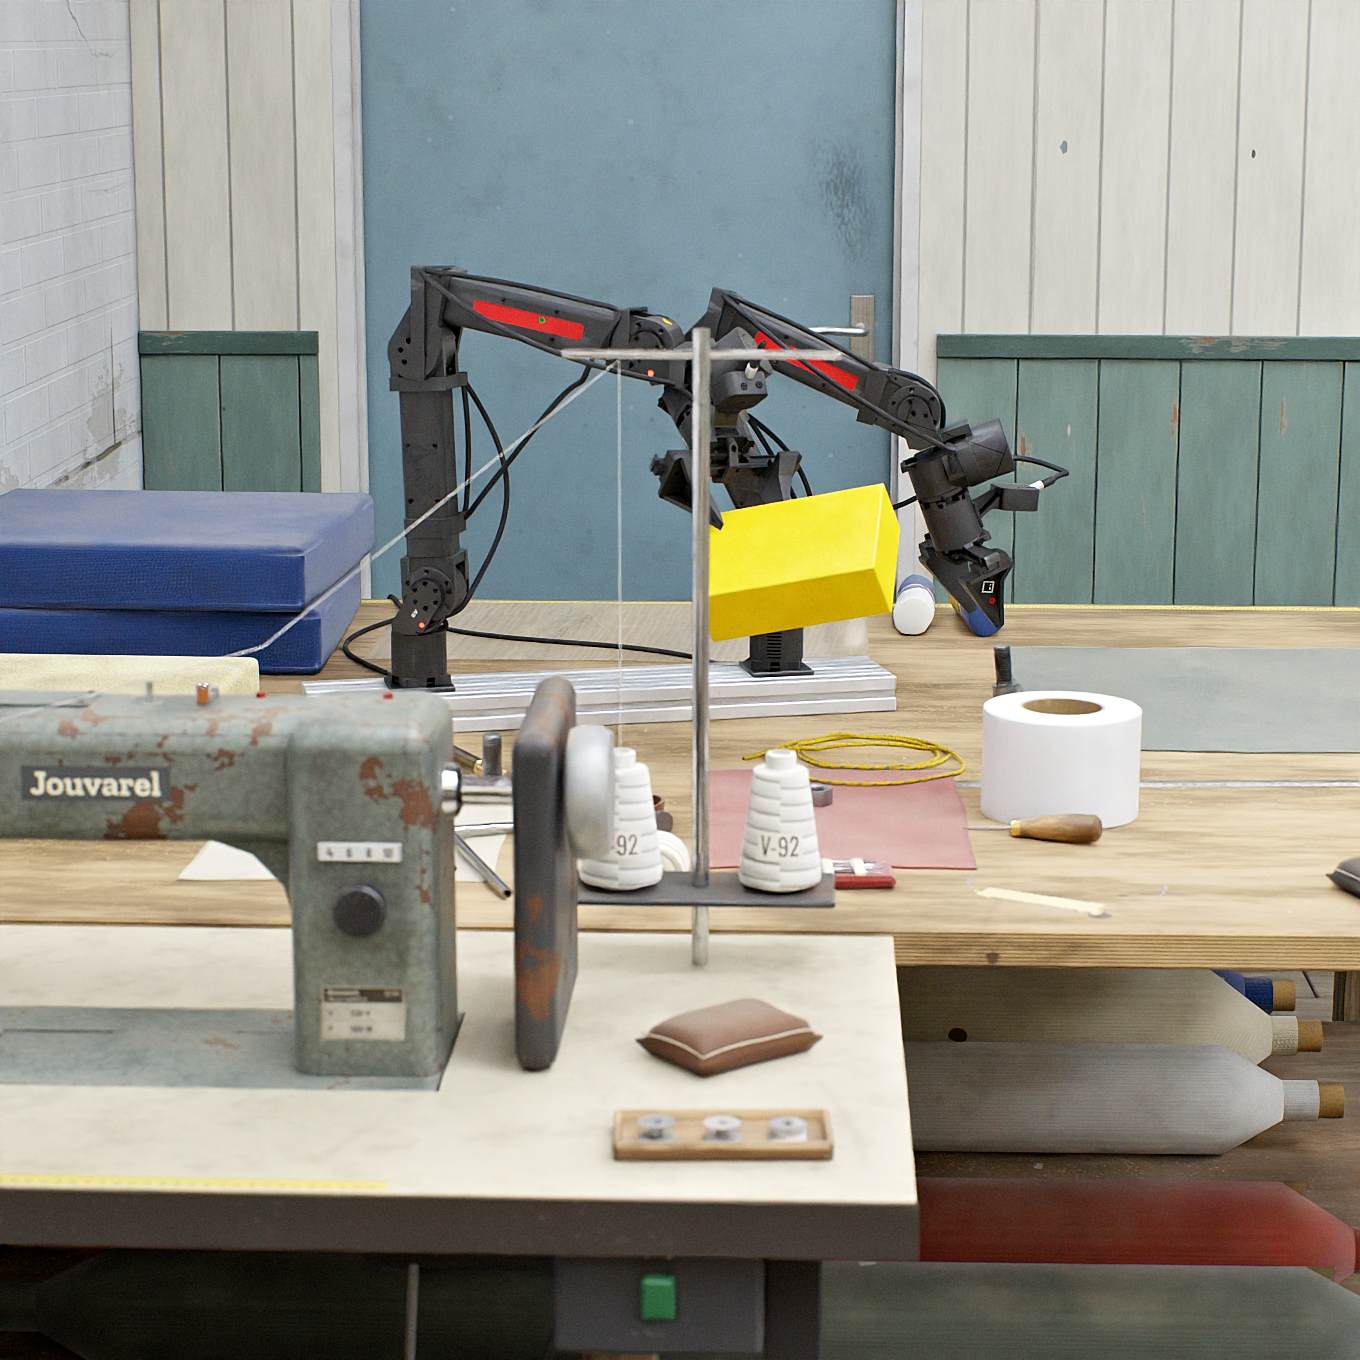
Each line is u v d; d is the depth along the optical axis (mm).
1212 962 2609
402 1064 2234
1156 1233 3079
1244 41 5147
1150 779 3133
